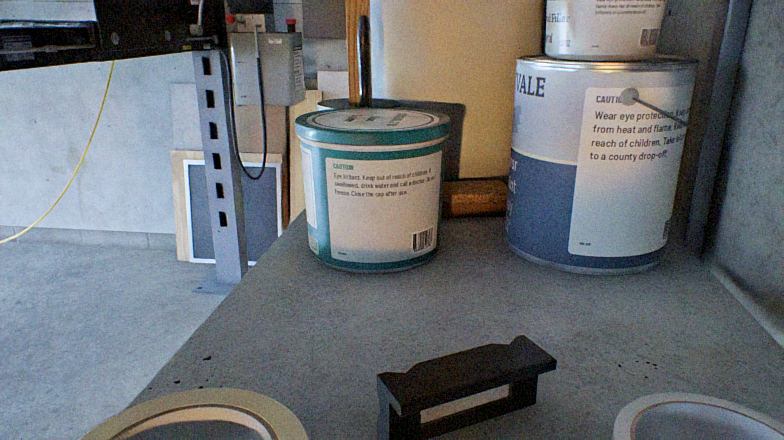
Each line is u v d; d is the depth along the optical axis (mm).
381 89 751
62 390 2087
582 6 500
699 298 497
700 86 655
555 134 518
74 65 3040
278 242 618
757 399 368
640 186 513
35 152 3235
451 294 502
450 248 602
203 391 294
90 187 3262
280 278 533
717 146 589
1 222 3413
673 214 718
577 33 510
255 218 3061
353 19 666
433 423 327
